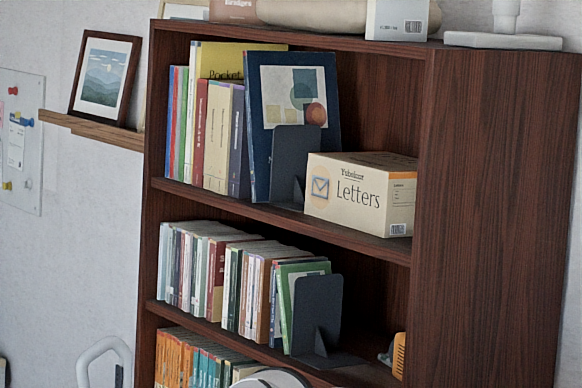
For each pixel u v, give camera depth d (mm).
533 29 2117
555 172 2018
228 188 2356
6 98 3783
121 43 3210
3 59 3822
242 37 2237
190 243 2460
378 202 2049
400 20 2023
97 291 3384
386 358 2197
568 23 2055
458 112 1888
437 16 2148
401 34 2028
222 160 2360
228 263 2358
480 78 1902
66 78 3490
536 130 1982
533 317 2038
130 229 3229
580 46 2037
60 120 3286
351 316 2498
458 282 1937
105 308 3351
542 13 2099
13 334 3827
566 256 2075
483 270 1962
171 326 2600
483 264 1960
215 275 2404
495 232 1965
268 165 2305
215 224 2562
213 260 2403
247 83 2295
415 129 2332
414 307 1898
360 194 2087
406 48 1894
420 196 1880
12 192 3769
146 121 2514
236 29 2252
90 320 3421
